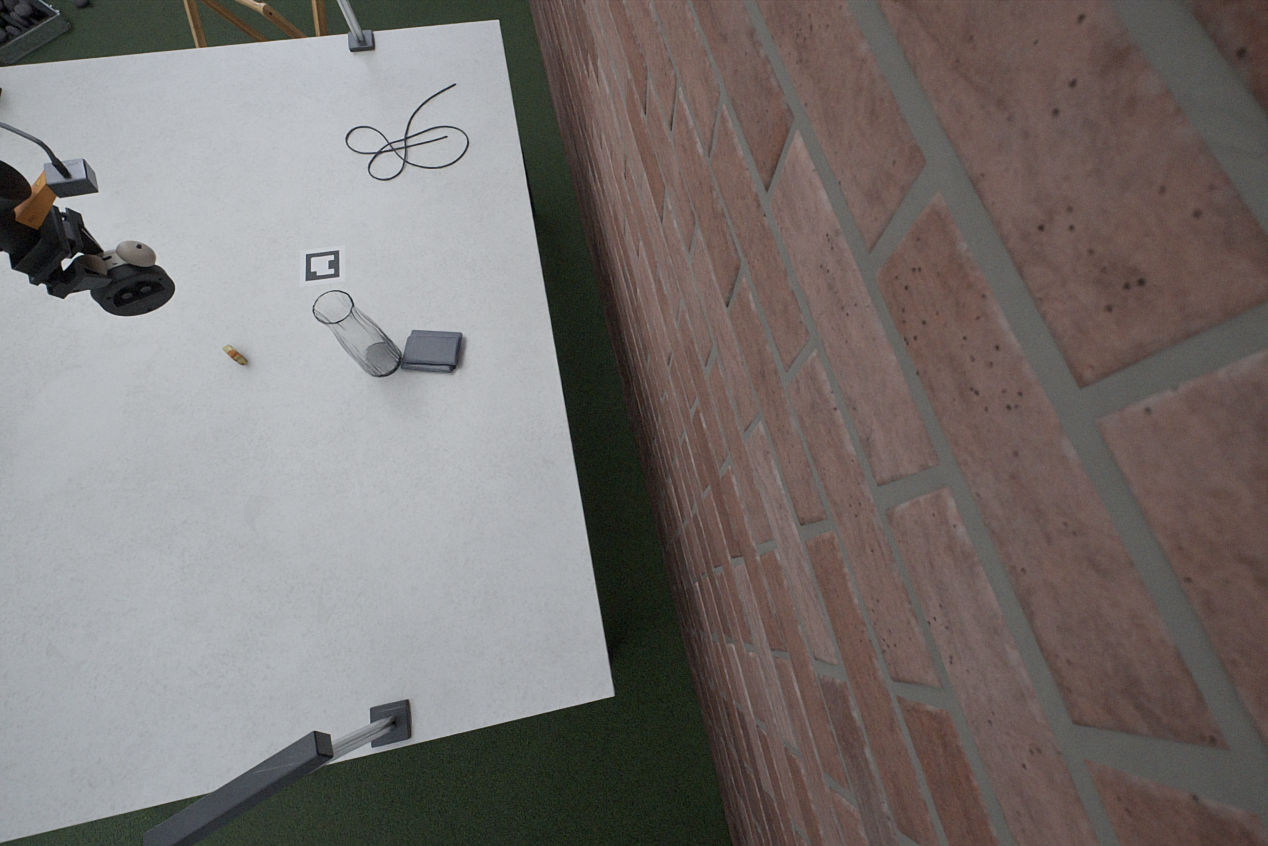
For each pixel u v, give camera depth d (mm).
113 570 949
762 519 564
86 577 943
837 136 286
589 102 1179
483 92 1354
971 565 250
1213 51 129
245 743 873
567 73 1500
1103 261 163
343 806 1450
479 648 936
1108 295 163
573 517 1017
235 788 531
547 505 1022
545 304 1164
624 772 1506
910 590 311
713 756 1471
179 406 1052
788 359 412
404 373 1096
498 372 1107
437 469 1035
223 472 1014
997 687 250
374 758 1489
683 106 532
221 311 1123
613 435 1828
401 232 1207
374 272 1170
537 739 1523
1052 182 173
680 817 1478
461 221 1224
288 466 1024
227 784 535
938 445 259
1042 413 196
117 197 1202
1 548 952
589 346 1934
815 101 300
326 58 1367
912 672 324
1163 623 169
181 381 1069
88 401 1047
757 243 423
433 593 961
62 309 1107
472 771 1490
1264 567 138
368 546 983
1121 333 162
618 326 1568
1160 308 150
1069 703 212
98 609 928
